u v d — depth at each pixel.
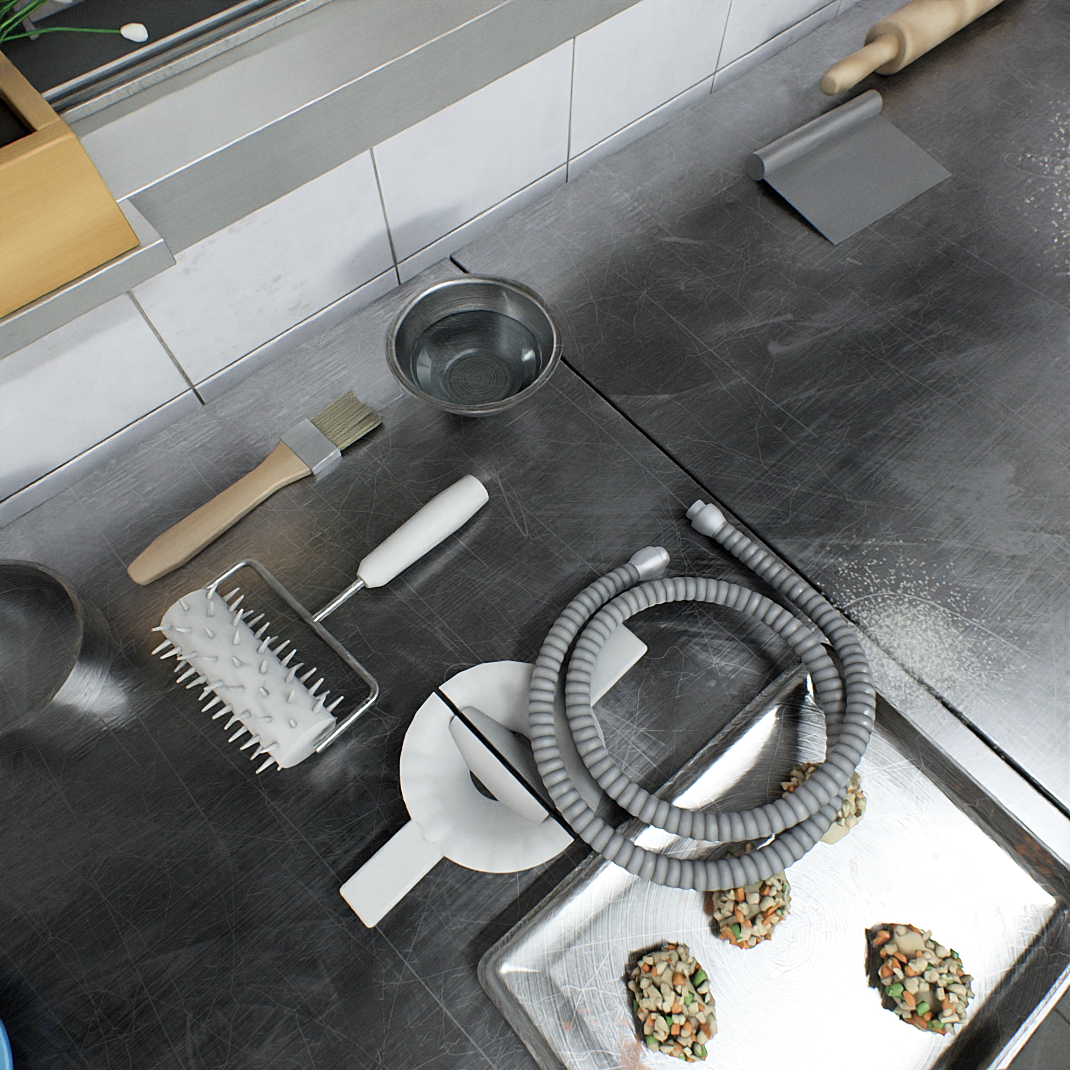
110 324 0.510
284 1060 0.402
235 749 0.473
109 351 0.524
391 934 0.427
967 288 0.629
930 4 0.719
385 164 0.567
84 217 0.403
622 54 0.651
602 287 0.635
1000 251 0.647
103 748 0.474
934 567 0.521
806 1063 0.397
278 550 0.533
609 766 0.429
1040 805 0.452
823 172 0.682
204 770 0.468
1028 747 0.467
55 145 0.370
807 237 0.657
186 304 0.538
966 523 0.535
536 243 0.658
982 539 0.529
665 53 0.687
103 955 0.425
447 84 0.550
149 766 0.469
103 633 0.495
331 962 0.422
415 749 0.451
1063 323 0.612
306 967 0.421
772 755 0.466
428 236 0.652
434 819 0.433
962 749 0.467
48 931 0.430
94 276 0.427
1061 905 0.427
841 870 0.437
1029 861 0.434
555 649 0.459
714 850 0.443
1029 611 0.506
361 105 0.515
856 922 0.425
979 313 0.617
